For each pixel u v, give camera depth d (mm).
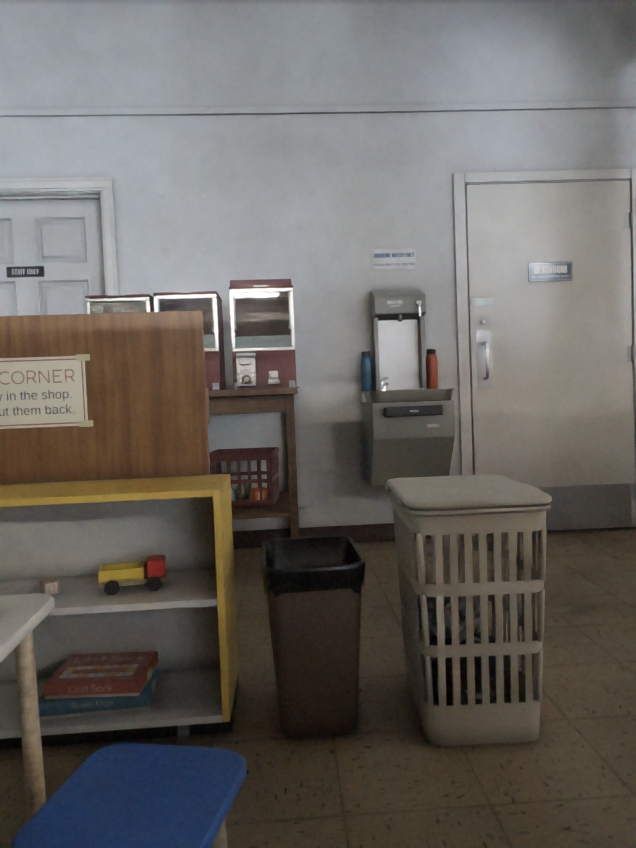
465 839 1210
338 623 1561
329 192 3552
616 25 3612
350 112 3540
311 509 3610
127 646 1825
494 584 1495
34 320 1791
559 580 2780
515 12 3576
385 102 3552
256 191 3529
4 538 1794
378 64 3543
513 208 3605
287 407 2888
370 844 1206
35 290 3562
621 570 2896
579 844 1188
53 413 1803
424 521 1482
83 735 1599
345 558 1843
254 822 1280
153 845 828
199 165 3506
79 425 1808
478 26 3567
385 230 3578
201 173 3508
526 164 3611
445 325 3617
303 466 3599
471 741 1525
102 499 1522
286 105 3522
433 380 3538
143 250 3505
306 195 3546
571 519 3689
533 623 1590
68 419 1806
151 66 3473
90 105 3461
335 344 3585
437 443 3249
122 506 1810
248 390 2845
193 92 3490
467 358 3617
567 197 3621
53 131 3455
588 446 3681
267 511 2964
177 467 1829
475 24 3566
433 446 3258
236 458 3049
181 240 3515
